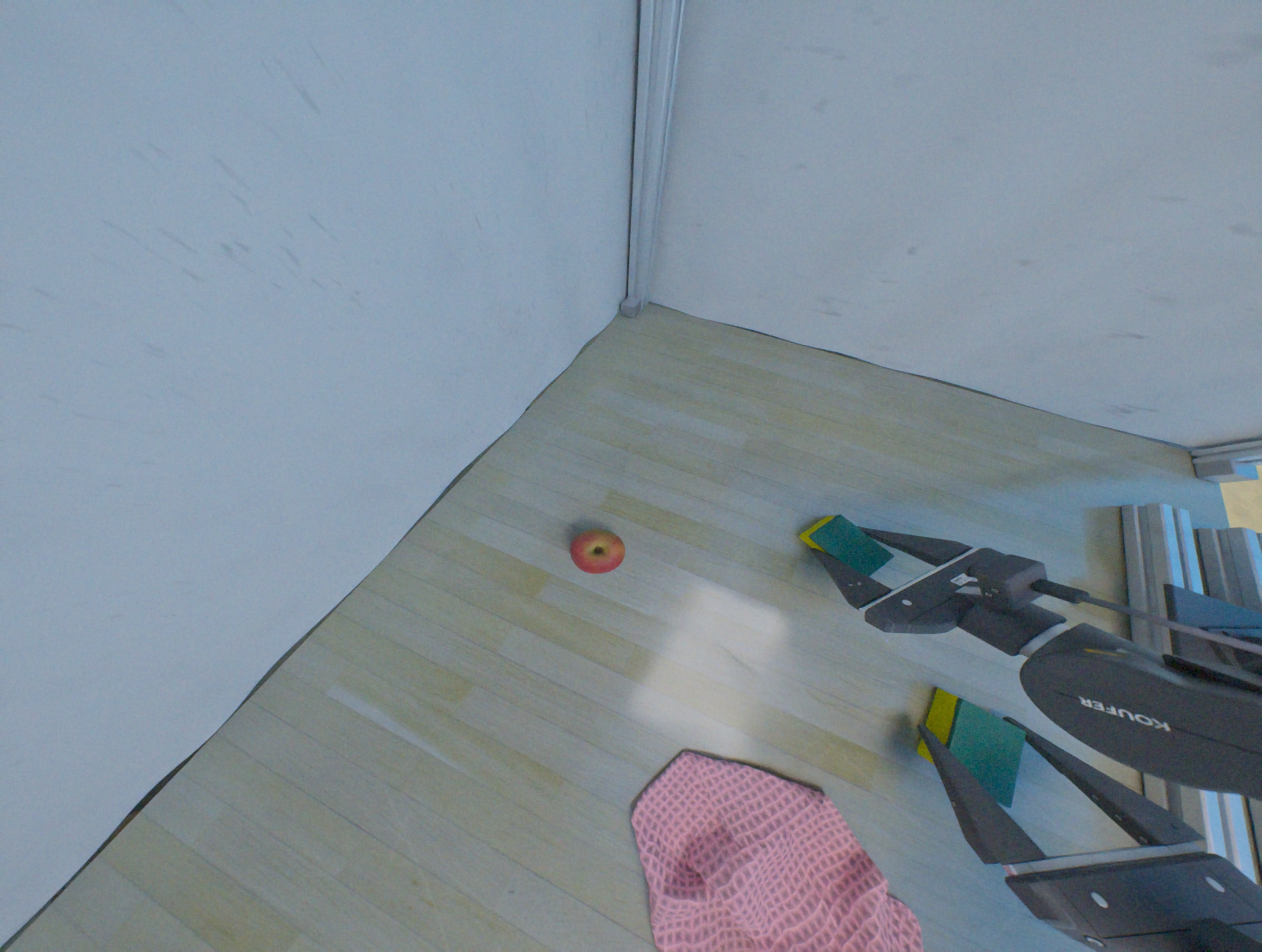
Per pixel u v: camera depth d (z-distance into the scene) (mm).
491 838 243
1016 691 289
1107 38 188
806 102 255
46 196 95
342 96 134
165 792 252
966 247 306
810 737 272
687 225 385
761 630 309
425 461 315
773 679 291
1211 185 221
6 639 137
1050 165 241
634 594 322
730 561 338
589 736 271
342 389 204
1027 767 265
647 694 285
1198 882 180
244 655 255
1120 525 362
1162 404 368
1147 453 405
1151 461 400
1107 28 185
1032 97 215
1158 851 197
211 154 114
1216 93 192
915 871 238
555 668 293
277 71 117
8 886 199
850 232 329
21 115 87
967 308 352
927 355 424
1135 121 211
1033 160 241
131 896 227
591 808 251
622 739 270
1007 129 231
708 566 336
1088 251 274
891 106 242
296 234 144
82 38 87
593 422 416
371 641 301
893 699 285
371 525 295
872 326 419
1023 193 259
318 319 171
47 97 88
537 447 398
